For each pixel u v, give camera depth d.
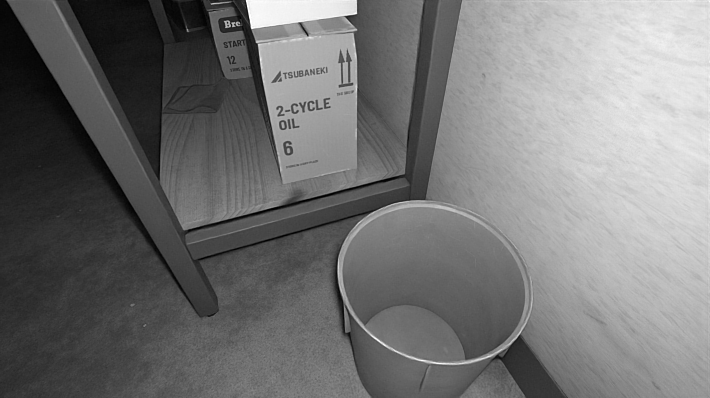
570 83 0.372
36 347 0.644
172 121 0.781
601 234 0.382
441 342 0.647
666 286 0.331
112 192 0.944
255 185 0.628
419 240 0.584
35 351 0.639
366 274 0.583
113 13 2.037
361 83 0.957
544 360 0.523
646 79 0.304
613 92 0.333
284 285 0.738
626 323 0.380
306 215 0.604
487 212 0.565
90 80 0.359
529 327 0.537
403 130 0.782
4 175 0.994
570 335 0.461
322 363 0.624
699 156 0.282
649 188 0.323
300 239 0.827
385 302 0.680
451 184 0.647
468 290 0.588
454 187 0.640
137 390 0.592
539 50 0.398
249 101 0.845
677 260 0.316
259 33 0.481
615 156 0.346
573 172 0.396
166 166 0.666
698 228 0.294
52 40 0.327
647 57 0.299
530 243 0.489
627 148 0.333
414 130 0.586
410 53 0.670
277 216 0.594
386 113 0.848
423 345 0.643
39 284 0.739
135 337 0.658
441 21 0.457
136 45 1.688
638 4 0.295
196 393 0.589
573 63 0.363
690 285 0.311
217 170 0.658
